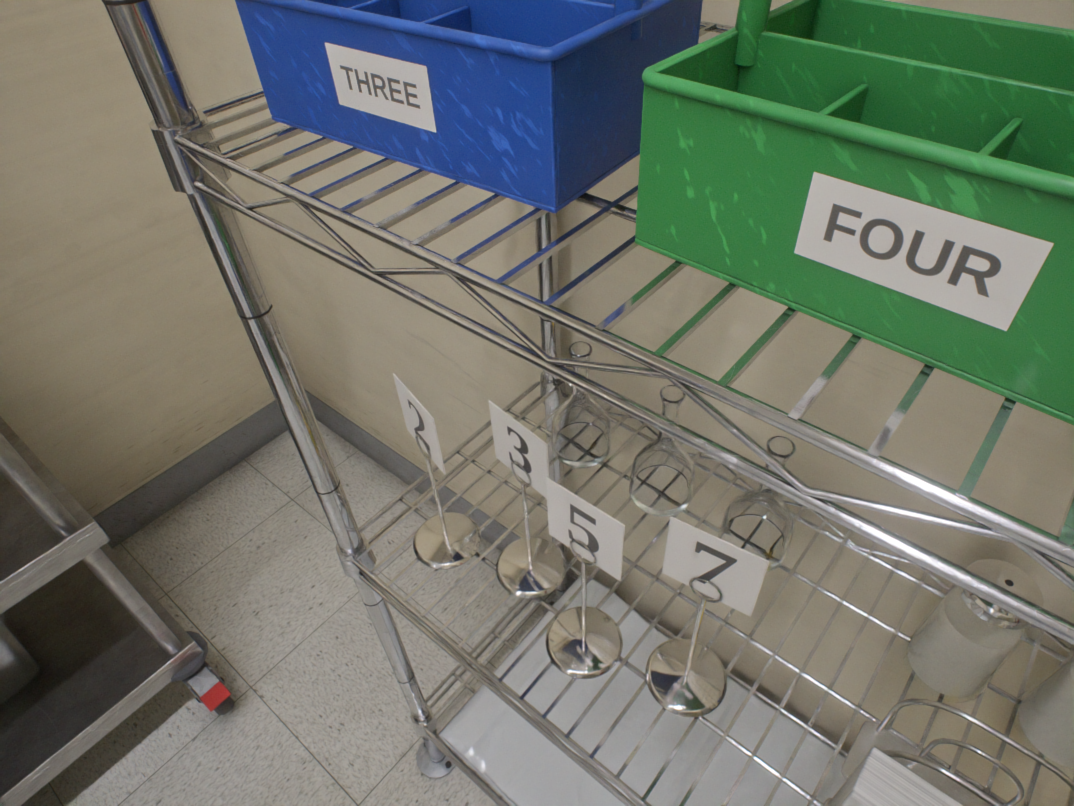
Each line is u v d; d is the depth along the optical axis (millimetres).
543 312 264
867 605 801
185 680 1136
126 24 363
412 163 354
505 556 692
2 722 1039
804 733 566
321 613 1339
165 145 405
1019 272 196
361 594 766
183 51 1114
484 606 1336
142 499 1473
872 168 209
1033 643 644
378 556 1429
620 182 686
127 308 1279
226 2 956
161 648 1116
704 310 258
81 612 1169
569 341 885
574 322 257
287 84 379
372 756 1145
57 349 1215
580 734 990
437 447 576
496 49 278
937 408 600
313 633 1309
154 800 1109
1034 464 572
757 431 758
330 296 1275
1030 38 266
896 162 203
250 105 1072
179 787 1122
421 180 896
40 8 999
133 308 1288
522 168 310
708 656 609
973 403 576
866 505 215
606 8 309
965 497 191
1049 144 228
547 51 266
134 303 1285
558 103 283
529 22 337
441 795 1098
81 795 1118
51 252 1143
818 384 227
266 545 1459
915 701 509
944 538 674
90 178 1141
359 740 1164
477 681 1230
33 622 1158
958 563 680
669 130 251
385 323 1192
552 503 516
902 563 728
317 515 1512
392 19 304
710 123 238
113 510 1431
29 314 1157
